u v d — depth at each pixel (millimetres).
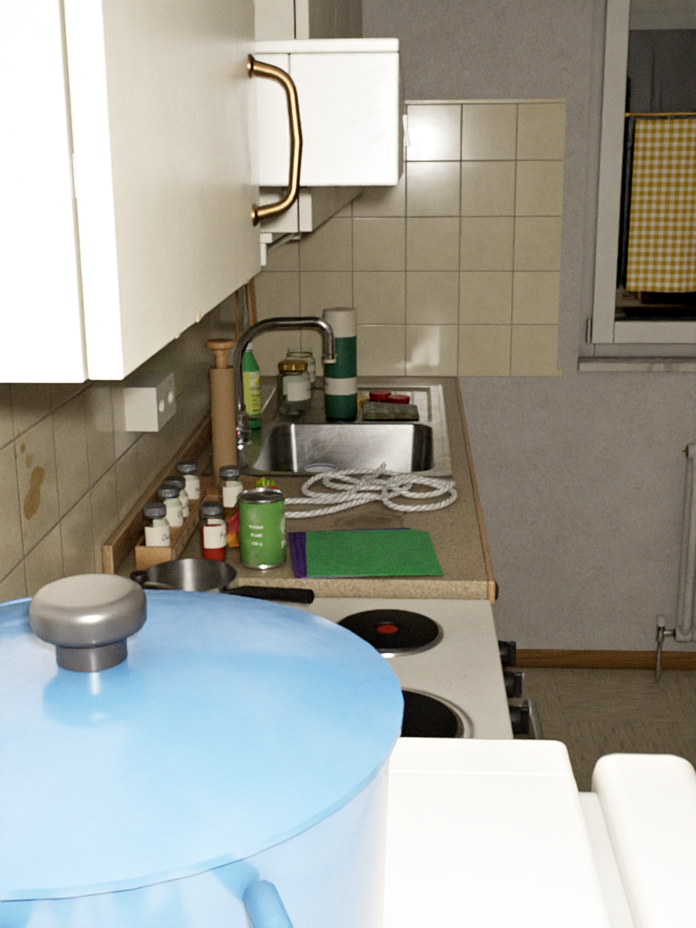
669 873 495
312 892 340
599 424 3373
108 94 559
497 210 3236
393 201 3245
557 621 3534
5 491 1371
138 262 622
